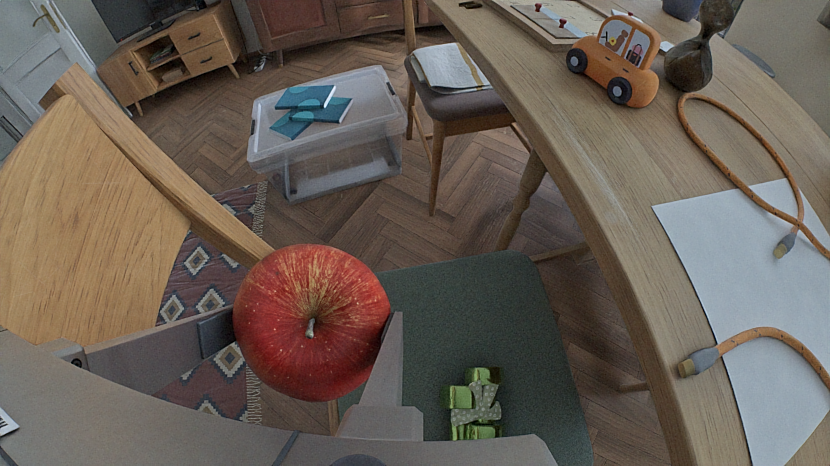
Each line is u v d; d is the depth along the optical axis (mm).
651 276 151
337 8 1525
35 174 88
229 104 1612
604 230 171
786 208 166
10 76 925
